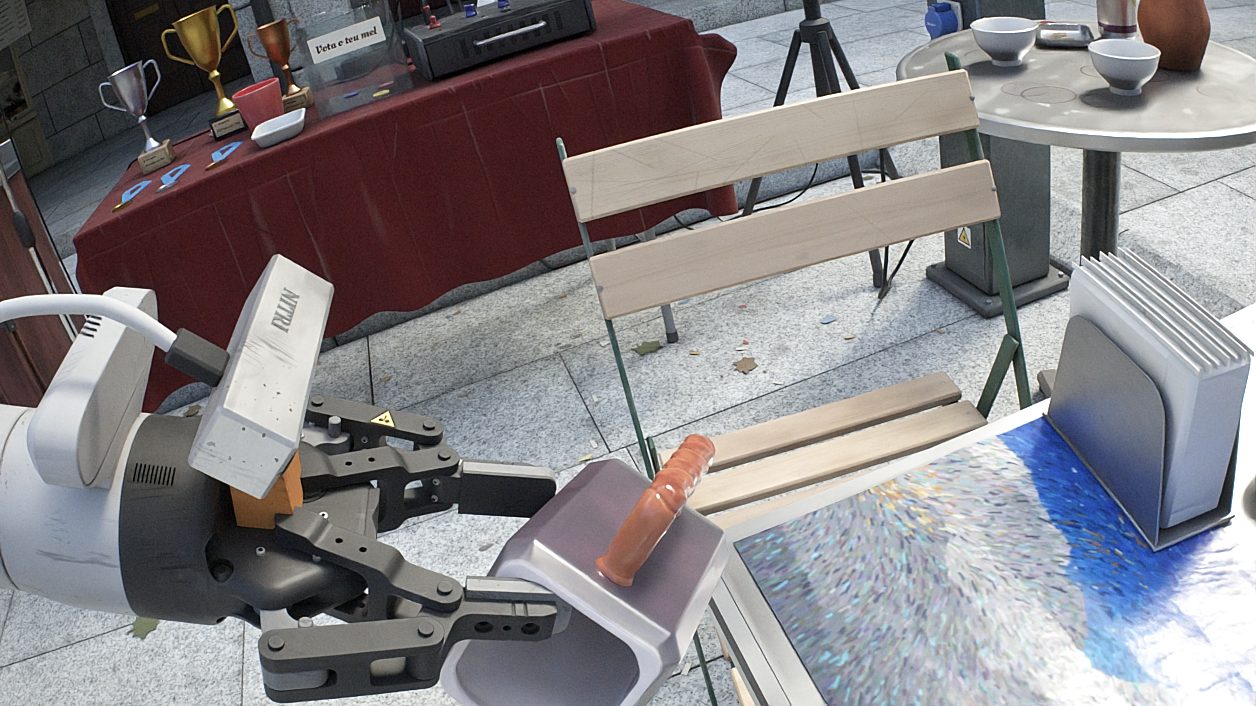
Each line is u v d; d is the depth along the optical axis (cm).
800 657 40.2
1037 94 98.1
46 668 152.7
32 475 24.1
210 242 154.4
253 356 23.5
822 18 199.8
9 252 170.9
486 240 172.2
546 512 32.6
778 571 45.0
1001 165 173.7
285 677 24.5
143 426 26.8
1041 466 46.9
